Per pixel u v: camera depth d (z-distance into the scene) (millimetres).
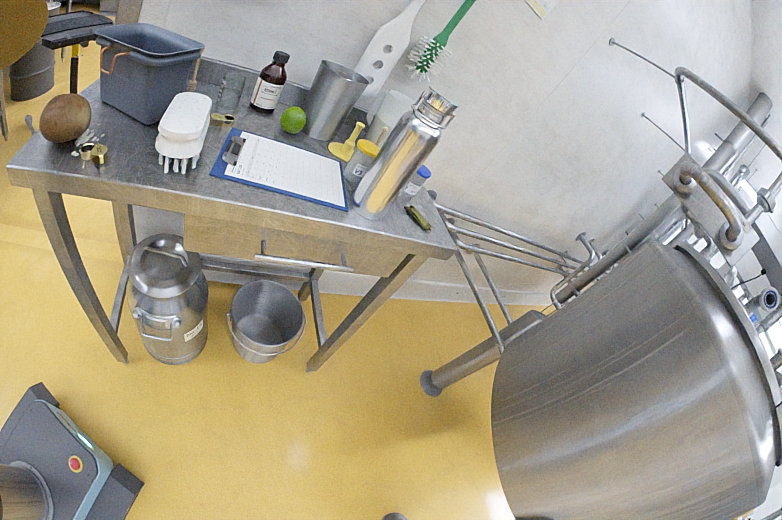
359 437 1078
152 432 650
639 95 906
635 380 407
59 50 1123
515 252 1766
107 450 502
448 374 1318
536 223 1556
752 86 789
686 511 213
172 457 641
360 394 1219
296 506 760
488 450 1343
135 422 630
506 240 1613
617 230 2021
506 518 1075
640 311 470
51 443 284
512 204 1352
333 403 1124
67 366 551
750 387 199
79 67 1237
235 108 512
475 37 661
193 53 319
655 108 982
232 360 1002
